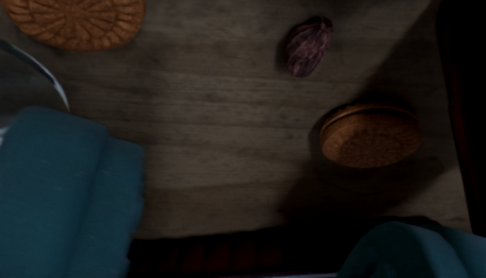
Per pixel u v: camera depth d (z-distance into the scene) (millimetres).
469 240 55
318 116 280
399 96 267
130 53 238
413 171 330
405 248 56
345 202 364
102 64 244
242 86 258
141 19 202
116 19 200
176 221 385
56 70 247
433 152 311
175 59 241
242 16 220
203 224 390
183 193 349
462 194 356
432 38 233
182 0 213
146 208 366
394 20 224
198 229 397
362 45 236
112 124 283
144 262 376
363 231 371
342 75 253
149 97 264
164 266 369
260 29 227
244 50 237
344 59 243
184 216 378
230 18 221
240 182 338
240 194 352
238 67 247
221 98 266
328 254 353
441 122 286
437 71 252
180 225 390
